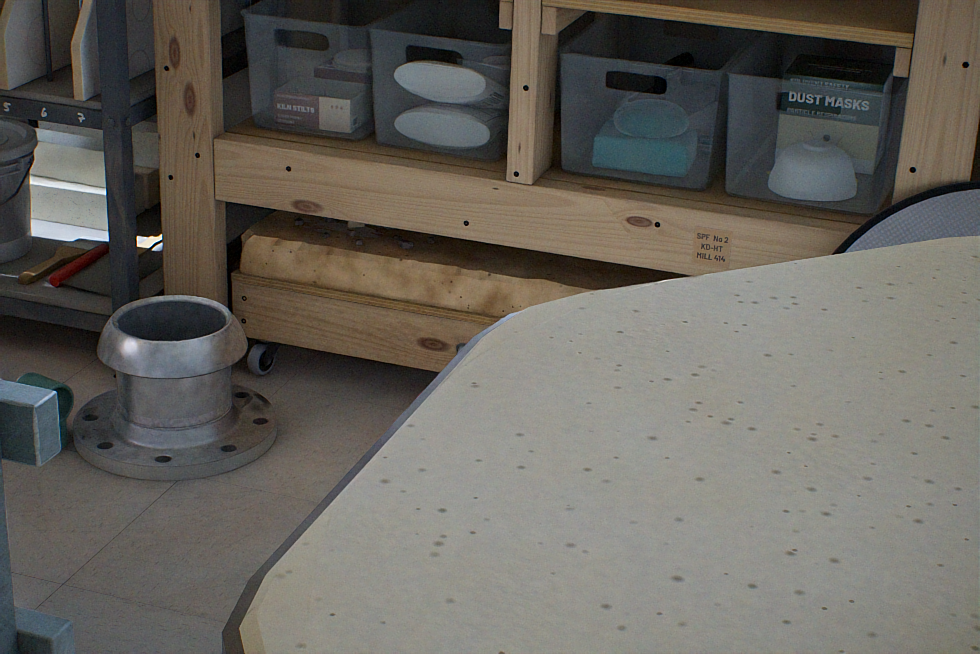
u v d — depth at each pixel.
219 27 2.479
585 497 0.372
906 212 2.189
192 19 2.453
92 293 2.678
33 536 2.225
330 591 0.334
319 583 0.336
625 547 0.353
